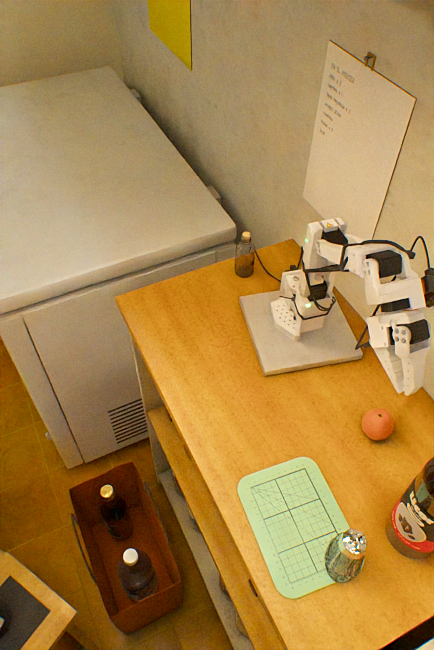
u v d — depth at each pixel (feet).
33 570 5.078
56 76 5.691
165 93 5.188
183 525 5.113
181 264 4.129
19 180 4.460
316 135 3.070
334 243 2.416
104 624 4.786
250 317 3.213
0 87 5.521
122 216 4.160
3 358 6.705
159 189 4.392
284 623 2.194
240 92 3.765
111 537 5.271
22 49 5.642
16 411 6.208
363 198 2.866
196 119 4.685
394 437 2.752
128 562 4.113
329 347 3.068
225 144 4.300
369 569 2.333
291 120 3.280
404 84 2.342
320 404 2.878
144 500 5.041
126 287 4.038
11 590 3.521
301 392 2.927
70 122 5.076
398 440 2.741
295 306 2.902
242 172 4.184
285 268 3.566
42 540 5.260
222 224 4.105
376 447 2.715
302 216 3.555
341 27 2.588
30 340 3.998
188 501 3.959
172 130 5.367
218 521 3.864
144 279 4.064
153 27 4.854
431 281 2.132
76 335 4.171
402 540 2.280
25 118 5.118
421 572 2.326
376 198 2.766
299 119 3.195
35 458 5.826
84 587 4.984
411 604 2.244
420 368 2.037
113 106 5.281
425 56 2.187
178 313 3.298
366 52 2.490
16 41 5.562
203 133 4.647
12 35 5.506
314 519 2.465
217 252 4.234
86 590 4.968
